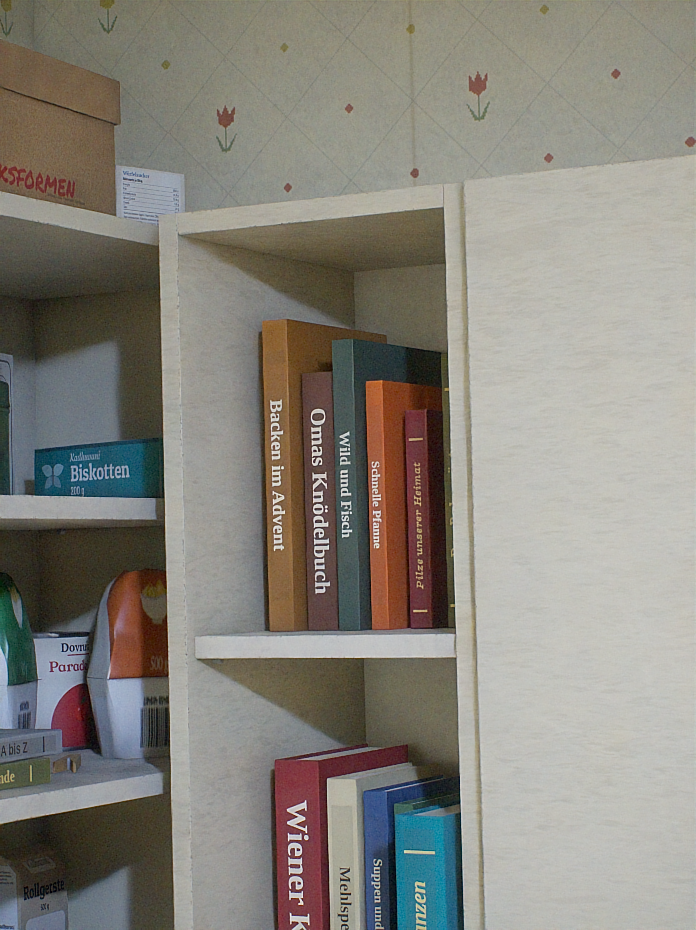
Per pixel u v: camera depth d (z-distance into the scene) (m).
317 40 2.175
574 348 1.686
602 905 1.665
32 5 2.329
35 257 1.985
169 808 2.206
